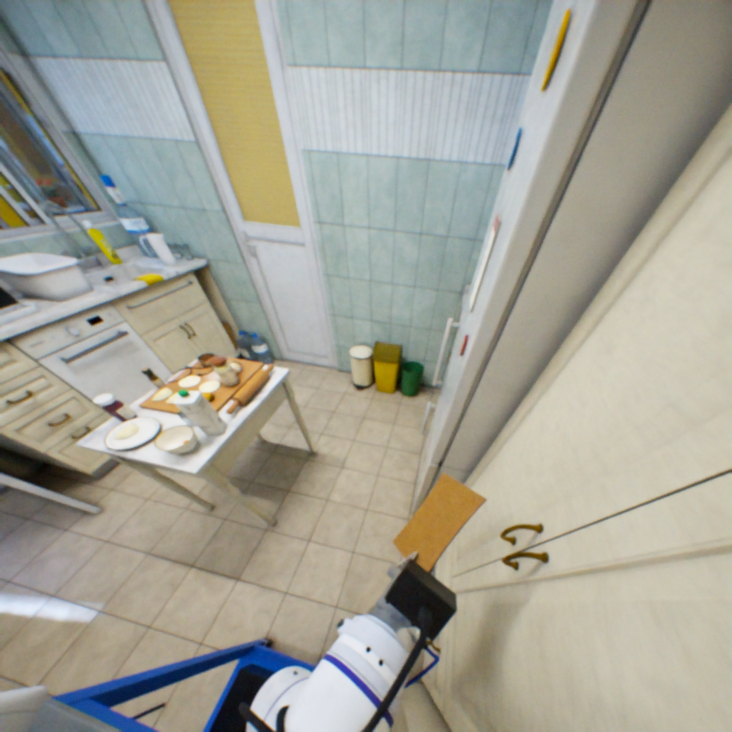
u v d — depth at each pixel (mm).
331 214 1541
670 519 221
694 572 200
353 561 1389
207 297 2219
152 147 1475
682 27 239
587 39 254
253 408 1051
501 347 542
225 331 2300
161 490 1612
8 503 1505
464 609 698
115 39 1183
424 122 1175
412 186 1359
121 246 1825
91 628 1143
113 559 1335
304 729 180
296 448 1896
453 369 847
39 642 1103
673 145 292
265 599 1251
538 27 936
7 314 1145
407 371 2319
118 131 1452
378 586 1314
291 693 236
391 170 1328
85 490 1585
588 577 305
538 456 478
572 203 348
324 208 1525
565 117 294
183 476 1688
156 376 1060
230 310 2296
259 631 1167
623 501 272
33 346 1215
